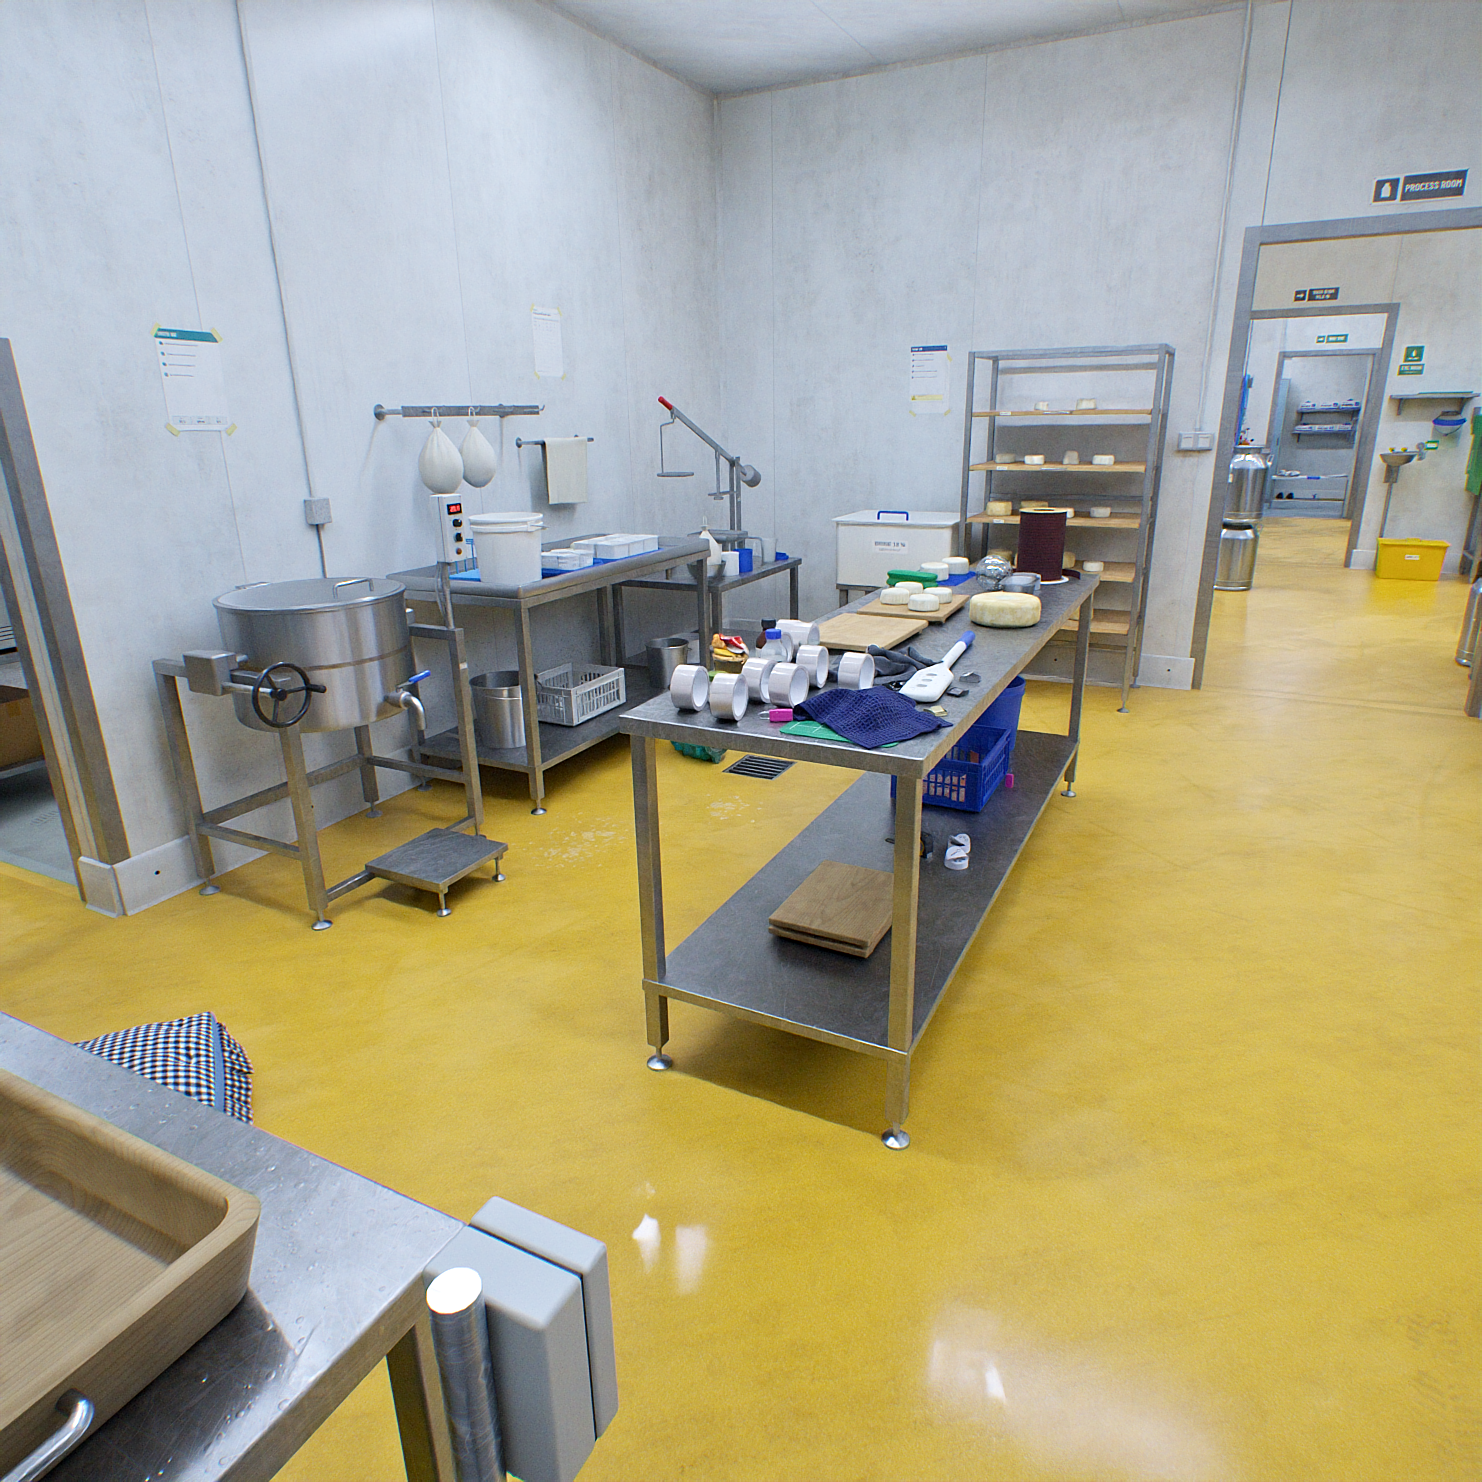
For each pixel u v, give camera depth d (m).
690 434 5.761
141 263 2.871
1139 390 4.996
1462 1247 1.781
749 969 2.269
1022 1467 1.425
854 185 5.342
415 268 3.779
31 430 2.669
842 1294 1.708
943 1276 1.740
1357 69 4.257
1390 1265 1.747
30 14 2.545
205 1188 0.702
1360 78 4.261
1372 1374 1.552
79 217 2.708
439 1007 2.558
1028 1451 1.446
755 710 2.050
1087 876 3.206
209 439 3.125
